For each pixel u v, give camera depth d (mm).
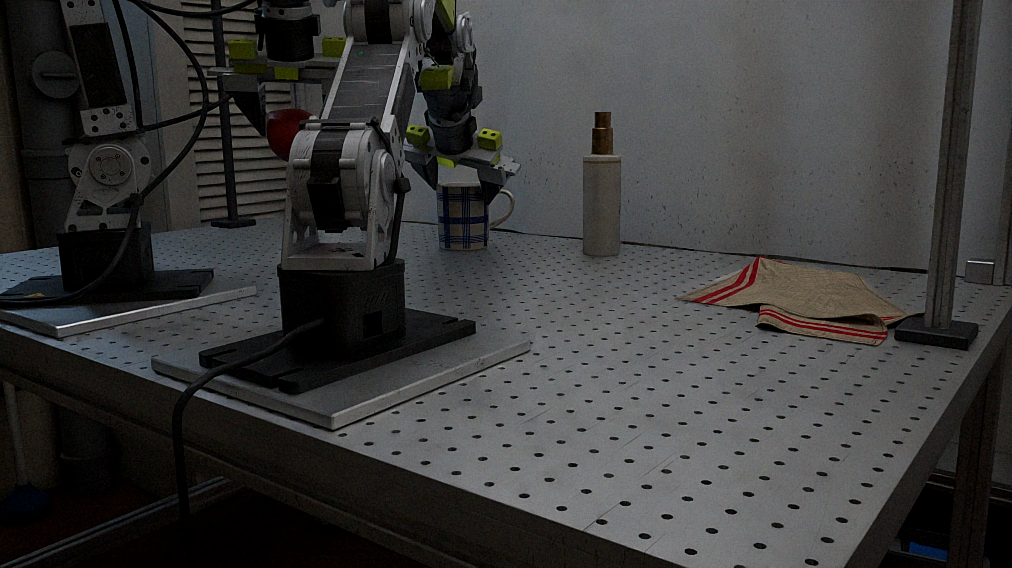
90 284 824
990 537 1790
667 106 1237
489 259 1187
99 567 1719
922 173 1057
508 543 459
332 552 1765
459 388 641
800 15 1109
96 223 899
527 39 1365
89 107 882
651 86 1249
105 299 892
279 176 1990
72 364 756
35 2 1822
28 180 1910
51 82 1844
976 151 998
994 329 787
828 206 1123
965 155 725
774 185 1173
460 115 1123
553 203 1387
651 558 401
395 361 672
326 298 653
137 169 912
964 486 1016
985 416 989
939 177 729
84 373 746
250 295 969
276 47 981
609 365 693
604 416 579
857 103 1074
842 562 391
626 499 457
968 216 1014
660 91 1240
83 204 1980
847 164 1095
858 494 459
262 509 1960
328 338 660
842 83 1083
